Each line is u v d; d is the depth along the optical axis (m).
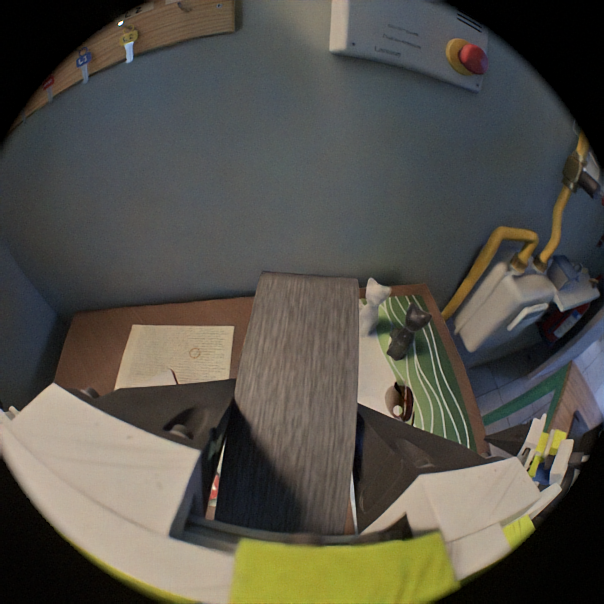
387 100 0.240
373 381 0.377
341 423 0.077
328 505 0.062
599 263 0.619
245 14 0.138
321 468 0.069
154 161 0.270
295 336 0.095
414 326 0.332
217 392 0.083
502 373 1.231
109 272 0.403
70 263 0.362
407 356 0.404
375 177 0.335
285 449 0.073
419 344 0.419
